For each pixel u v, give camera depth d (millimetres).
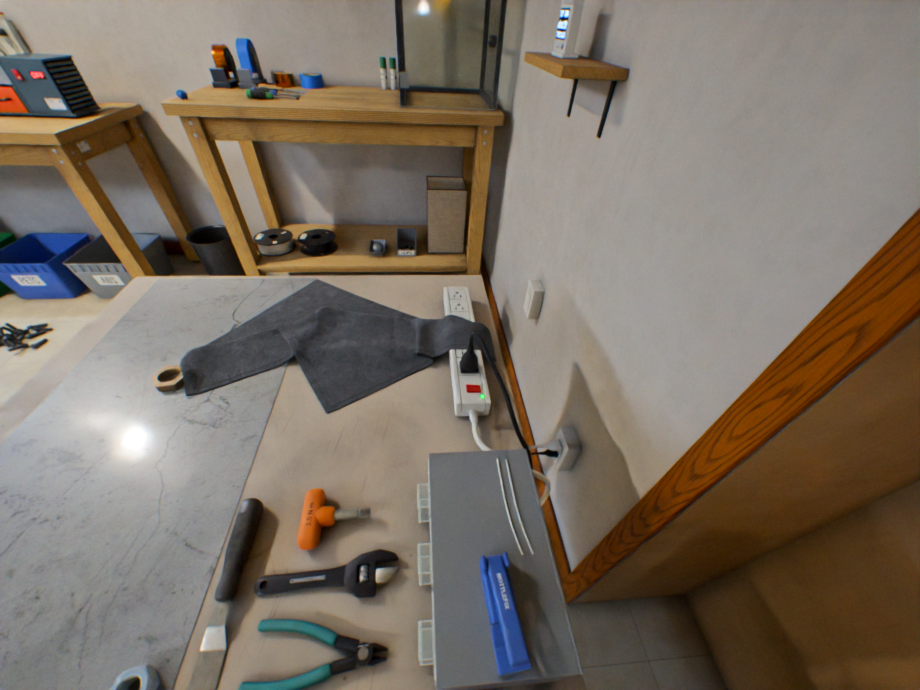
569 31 732
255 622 349
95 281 1849
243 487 444
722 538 673
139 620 345
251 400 541
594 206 809
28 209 2047
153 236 2025
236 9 1550
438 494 364
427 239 2114
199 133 1403
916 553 544
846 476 505
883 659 588
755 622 818
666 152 569
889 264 293
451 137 1503
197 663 324
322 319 667
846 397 358
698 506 543
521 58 1334
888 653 581
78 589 361
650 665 927
